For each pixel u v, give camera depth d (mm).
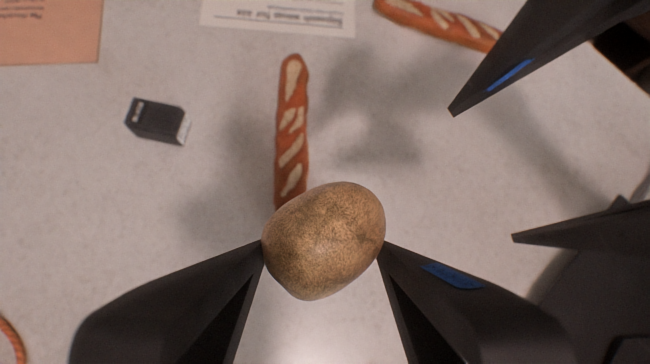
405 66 470
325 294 117
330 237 109
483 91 100
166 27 448
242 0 471
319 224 110
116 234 369
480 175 435
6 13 428
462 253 404
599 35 1281
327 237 108
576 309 372
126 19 445
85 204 375
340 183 123
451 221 414
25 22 427
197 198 390
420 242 402
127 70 425
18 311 339
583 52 511
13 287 344
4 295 341
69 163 385
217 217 386
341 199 115
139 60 431
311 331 363
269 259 119
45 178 378
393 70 466
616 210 92
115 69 424
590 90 492
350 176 416
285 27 465
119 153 395
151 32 444
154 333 67
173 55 437
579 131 470
